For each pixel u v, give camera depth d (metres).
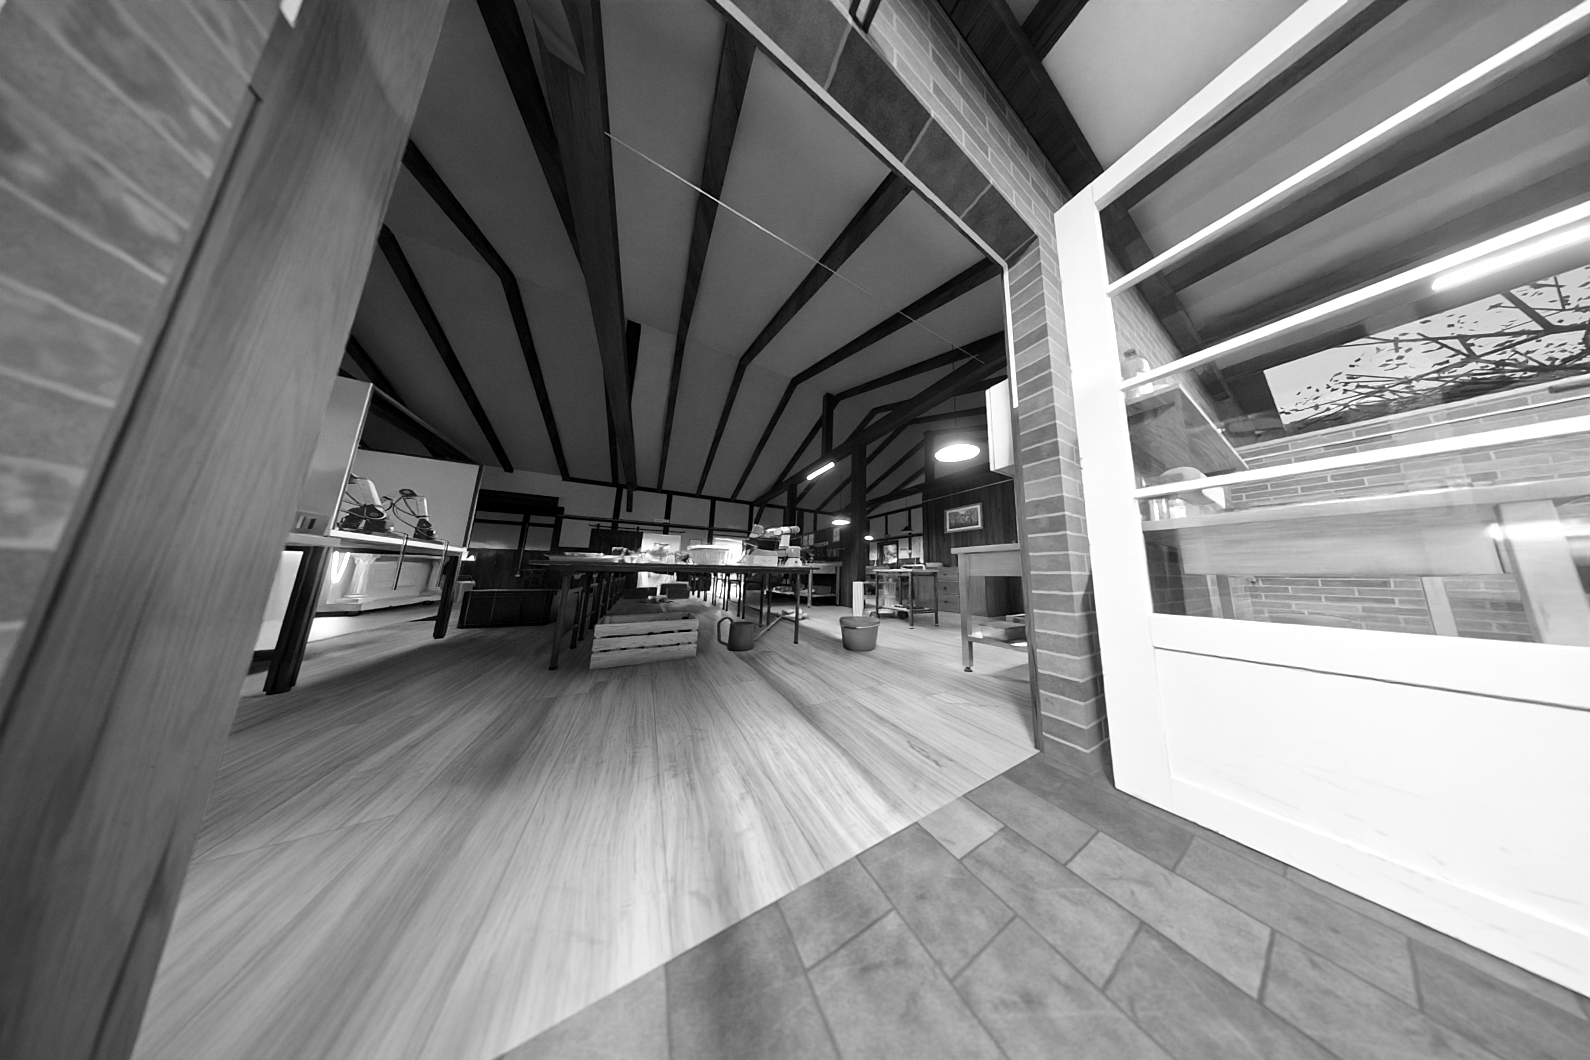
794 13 0.630
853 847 0.566
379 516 1.623
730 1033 0.335
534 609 2.824
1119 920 0.451
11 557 0.215
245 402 0.334
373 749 0.855
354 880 0.495
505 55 1.561
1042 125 1.087
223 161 0.292
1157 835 0.601
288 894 0.472
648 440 6.698
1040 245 1.037
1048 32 0.969
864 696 1.272
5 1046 0.240
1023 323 1.052
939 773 0.782
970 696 1.286
